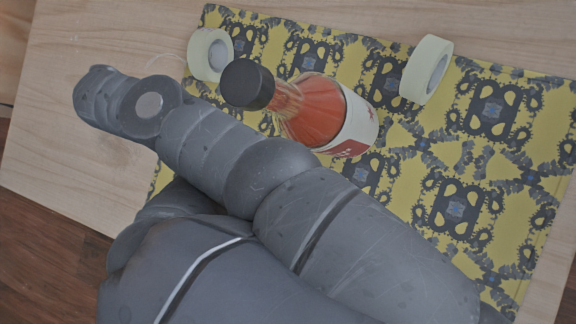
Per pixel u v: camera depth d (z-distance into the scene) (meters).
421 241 0.072
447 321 0.061
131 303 0.070
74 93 0.109
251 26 0.464
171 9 0.517
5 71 0.641
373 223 0.071
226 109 0.472
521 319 0.341
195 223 0.079
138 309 0.069
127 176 0.532
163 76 0.100
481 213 0.357
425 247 0.071
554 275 0.334
